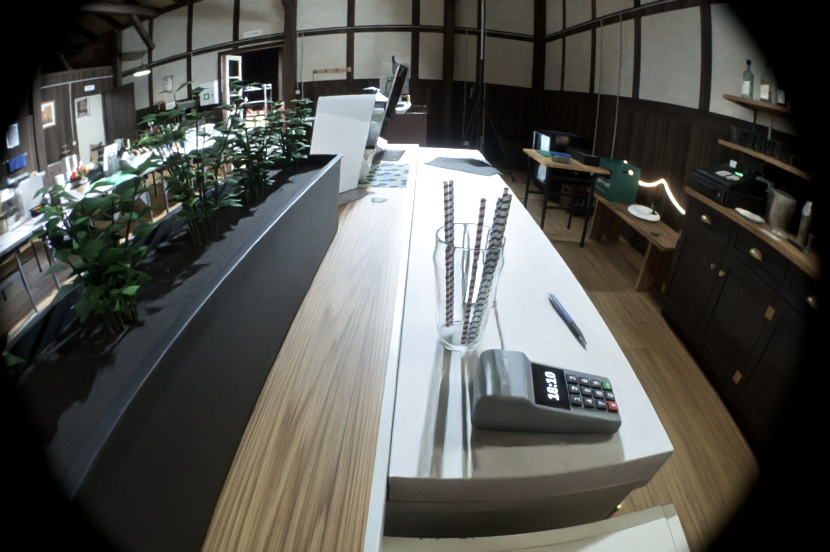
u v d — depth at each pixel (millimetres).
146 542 134
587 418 325
